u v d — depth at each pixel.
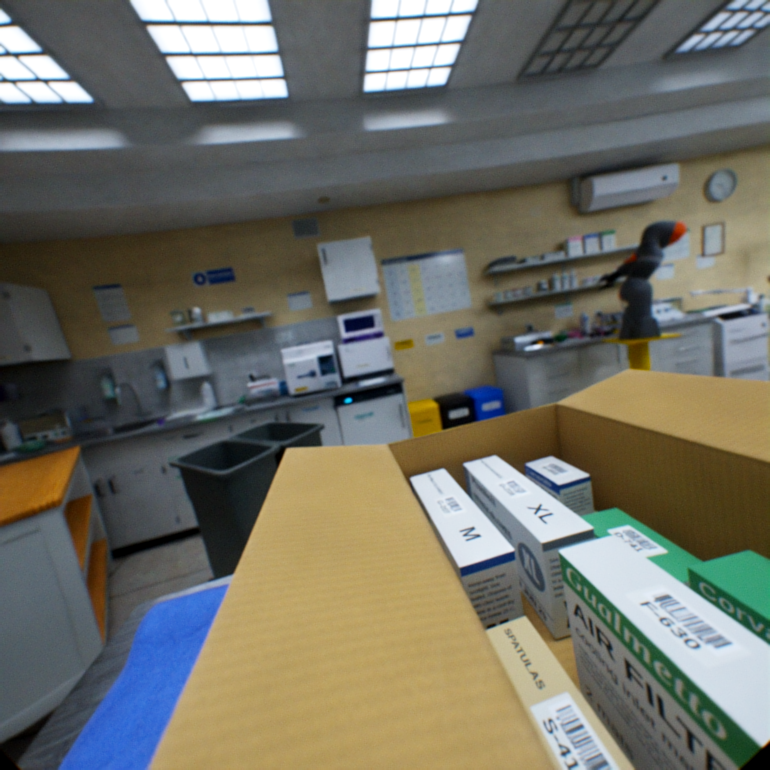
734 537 0.353
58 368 2.537
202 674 0.169
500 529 0.436
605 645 0.252
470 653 0.178
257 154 2.097
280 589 0.221
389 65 1.807
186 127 1.899
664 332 2.748
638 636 0.216
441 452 0.554
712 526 0.370
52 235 2.376
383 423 2.403
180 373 2.573
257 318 2.733
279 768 0.134
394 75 1.905
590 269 3.181
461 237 2.937
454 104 2.125
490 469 0.506
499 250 3.009
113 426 2.541
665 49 2.224
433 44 1.745
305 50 1.665
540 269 3.096
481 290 3.024
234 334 2.701
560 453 0.598
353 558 0.252
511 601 0.335
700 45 2.258
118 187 2.083
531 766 0.136
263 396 2.343
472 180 2.649
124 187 2.088
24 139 1.798
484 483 0.468
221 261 2.638
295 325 2.781
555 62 2.083
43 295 2.428
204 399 2.615
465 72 2.001
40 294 2.408
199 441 2.206
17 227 2.209
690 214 3.284
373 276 2.541
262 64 1.692
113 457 2.133
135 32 1.478
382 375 2.690
